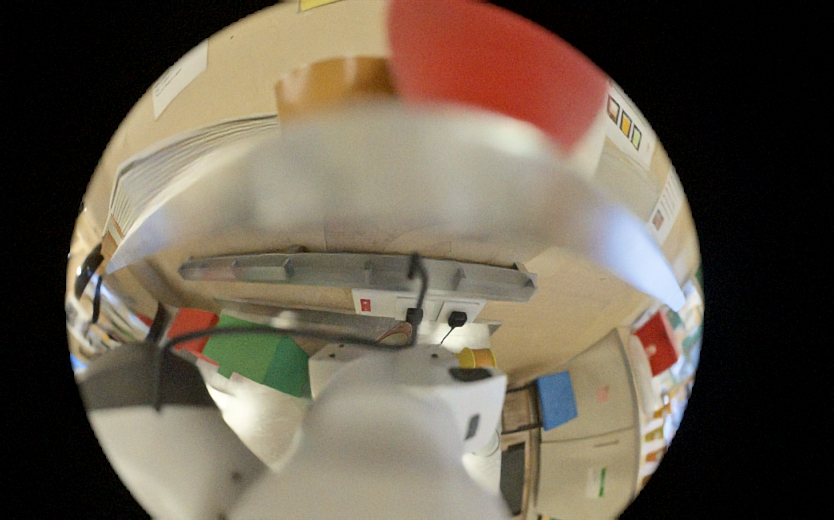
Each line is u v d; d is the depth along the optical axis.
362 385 0.074
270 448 0.306
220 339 0.310
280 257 0.302
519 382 1.145
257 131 0.098
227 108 0.094
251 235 0.303
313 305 0.497
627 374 0.282
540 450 0.704
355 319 0.494
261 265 0.322
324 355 0.157
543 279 0.315
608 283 0.262
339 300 0.460
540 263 0.283
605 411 0.355
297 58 0.063
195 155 0.055
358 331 0.529
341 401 0.064
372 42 0.056
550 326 0.464
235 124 0.072
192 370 0.055
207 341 0.326
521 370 0.877
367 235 0.298
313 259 0.301
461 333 0.501
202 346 0.307
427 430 0.052
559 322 0.440
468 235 0.271
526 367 0.830
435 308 0.393
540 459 0.658
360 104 0.050
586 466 0.281
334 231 0.296
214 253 0.346
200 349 0.299
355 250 0.327
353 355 0.161
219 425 0.051
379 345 0.106
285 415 0.368
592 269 0.252
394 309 0.412
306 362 0.437
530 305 0.393
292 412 0.376
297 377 0.391
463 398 0.084
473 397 0.086
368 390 0.069
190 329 0.318
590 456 0.297
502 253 0.286
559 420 0.474
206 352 0.285
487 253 0.293
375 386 0.072
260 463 0.056
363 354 0.164
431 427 0.054
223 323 0.336
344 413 0.058
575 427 0.521
